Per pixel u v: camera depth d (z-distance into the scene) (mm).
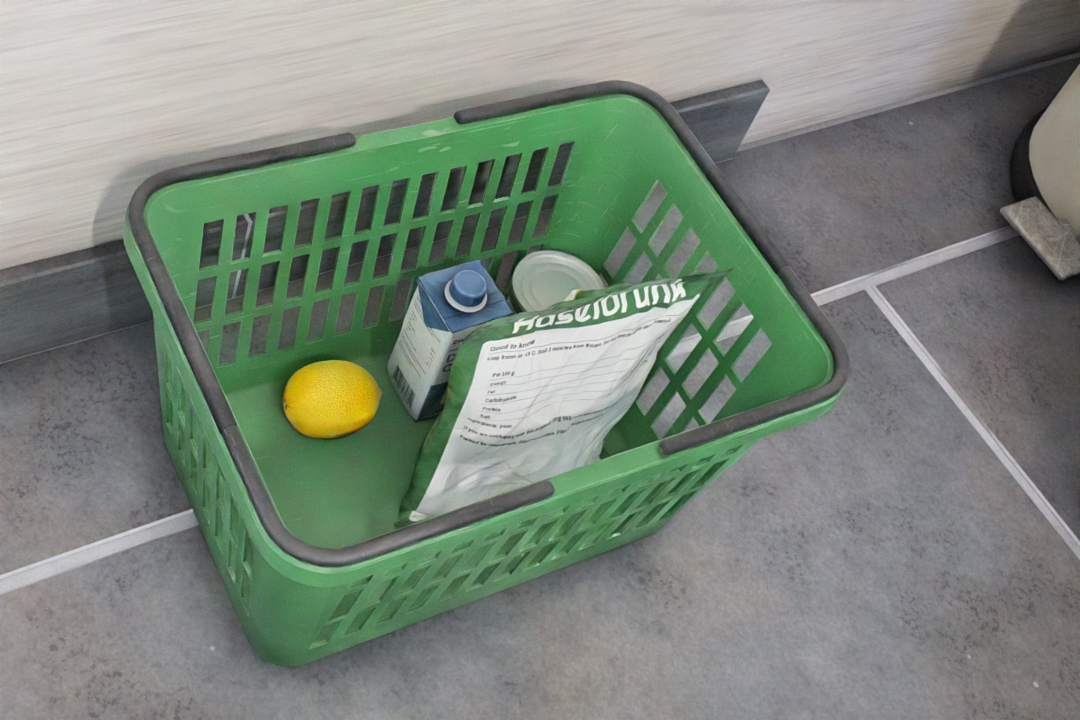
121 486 1115
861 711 1140
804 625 1176
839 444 1302
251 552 1101
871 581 1218
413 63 1154
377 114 1180
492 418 1048
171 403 1146
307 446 1170
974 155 1600
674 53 1329
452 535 890
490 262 1239
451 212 1168
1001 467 1328
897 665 1173
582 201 1235
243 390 1187
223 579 1077
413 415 1207
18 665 1012
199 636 1055
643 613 1150
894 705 1150
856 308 1412
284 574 865
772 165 1514
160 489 1121
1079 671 1209
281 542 851
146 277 960
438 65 1172
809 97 1519
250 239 1196
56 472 1110
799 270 1427
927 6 1498
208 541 1089
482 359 1009
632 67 1313
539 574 1139
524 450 1094
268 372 1189
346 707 1047
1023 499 1311
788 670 1148
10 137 998
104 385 1167
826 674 1153
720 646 1147
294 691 1046
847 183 1523
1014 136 1637
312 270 1133
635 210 1203
